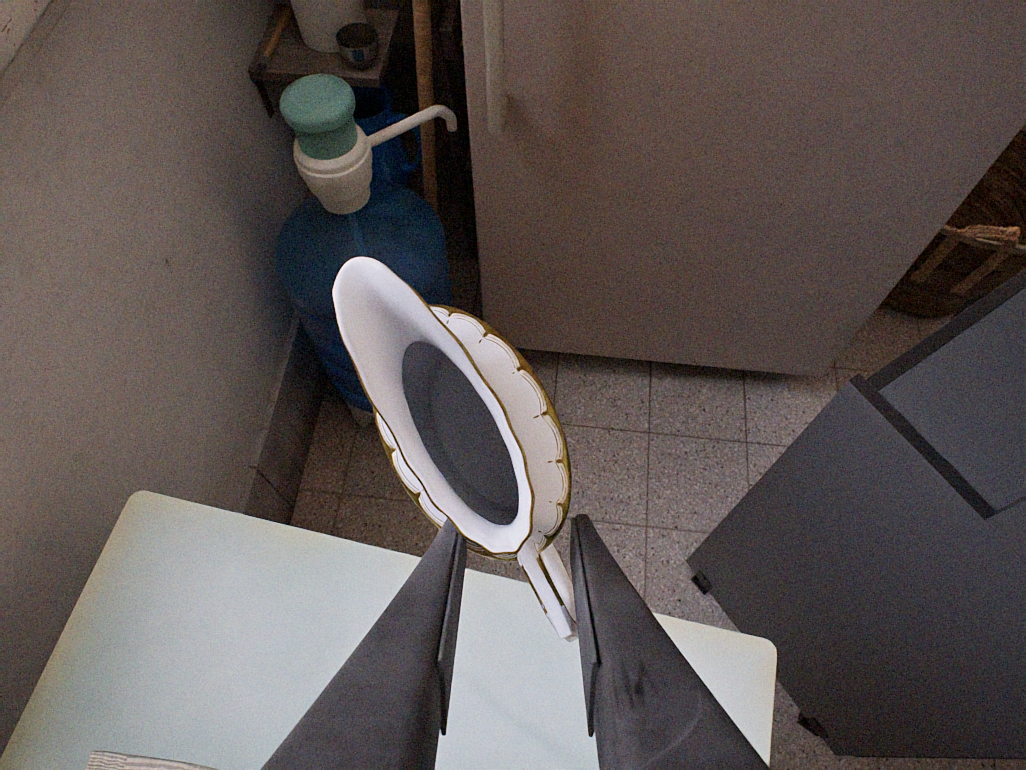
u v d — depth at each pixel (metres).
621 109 0.881
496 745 0.517
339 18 1.000
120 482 0.824
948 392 0.652
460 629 0.556
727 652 0.547
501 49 0.772
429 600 0.152
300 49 1.053
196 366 0.977
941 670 0.757
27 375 0.657
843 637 0.912
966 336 0.681
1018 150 1.487
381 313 0.166
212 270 0.995
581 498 1.396
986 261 1.322
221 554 0.583
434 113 0.939
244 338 1.122
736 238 1.070
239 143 1.036
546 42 0.809
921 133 0.859
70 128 0.680
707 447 1.446
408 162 1.270
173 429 0.932
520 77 0.856
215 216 0.988
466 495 0.247
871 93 0.818
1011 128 0.836
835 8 0.732
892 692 0.873
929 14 0.725
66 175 0.682
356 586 0.571
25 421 0.660
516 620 0.559
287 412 1.299
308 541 0.589
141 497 0.607
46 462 0.695
